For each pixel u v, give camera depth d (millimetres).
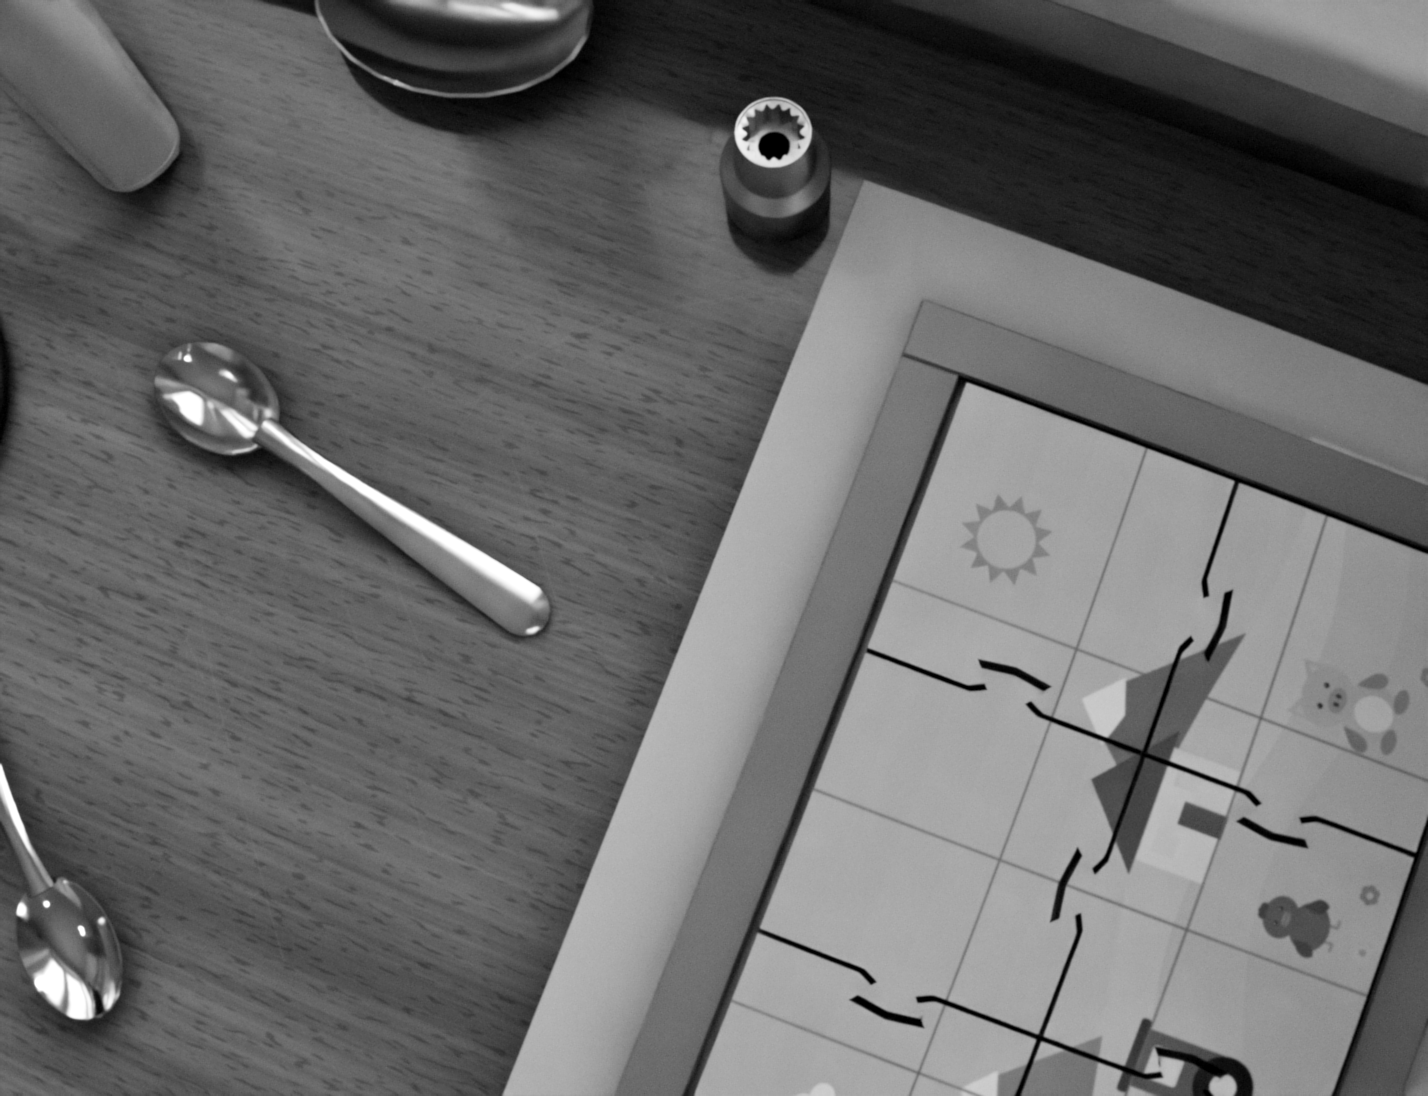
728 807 433
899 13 526
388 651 469
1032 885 421
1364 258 470
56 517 483
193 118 502
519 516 474
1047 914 420
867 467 446
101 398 489
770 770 434
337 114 499
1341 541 431
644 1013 434
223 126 501
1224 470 439
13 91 420
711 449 473
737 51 494
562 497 474
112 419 487
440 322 485
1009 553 436
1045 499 438
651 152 490
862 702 432
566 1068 433
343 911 458
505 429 478
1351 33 386
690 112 491
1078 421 447
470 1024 450
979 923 421
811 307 478
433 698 466
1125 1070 419
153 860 464
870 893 424
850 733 431
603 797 458
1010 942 419
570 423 477
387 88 499
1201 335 455
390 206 493
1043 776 426
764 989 421
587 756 461
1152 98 514
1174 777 423
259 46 505
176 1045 454
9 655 477
